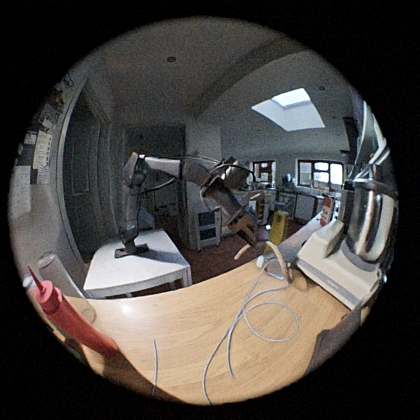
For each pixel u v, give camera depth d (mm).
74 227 923
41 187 150
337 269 129
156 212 3870
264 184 4352
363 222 94
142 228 1314
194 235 1920
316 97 495
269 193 3158
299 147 2558
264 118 1589
